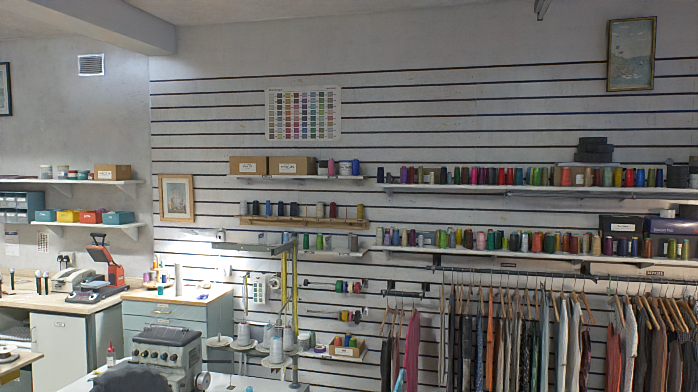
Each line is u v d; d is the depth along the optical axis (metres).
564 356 2.537
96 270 3.894
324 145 3.318
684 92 2.757
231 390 2.228
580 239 2.952
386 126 3.201
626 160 2.857
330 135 3.300
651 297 2.621
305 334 3.325
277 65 3.363
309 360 3.462
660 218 2.714
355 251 3.136
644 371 2.510
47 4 2.478
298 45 3.314
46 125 3.915
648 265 2.738
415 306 3.240
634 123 2.833
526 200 3.014
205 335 3.234
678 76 2.772
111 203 3.812
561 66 2.909
